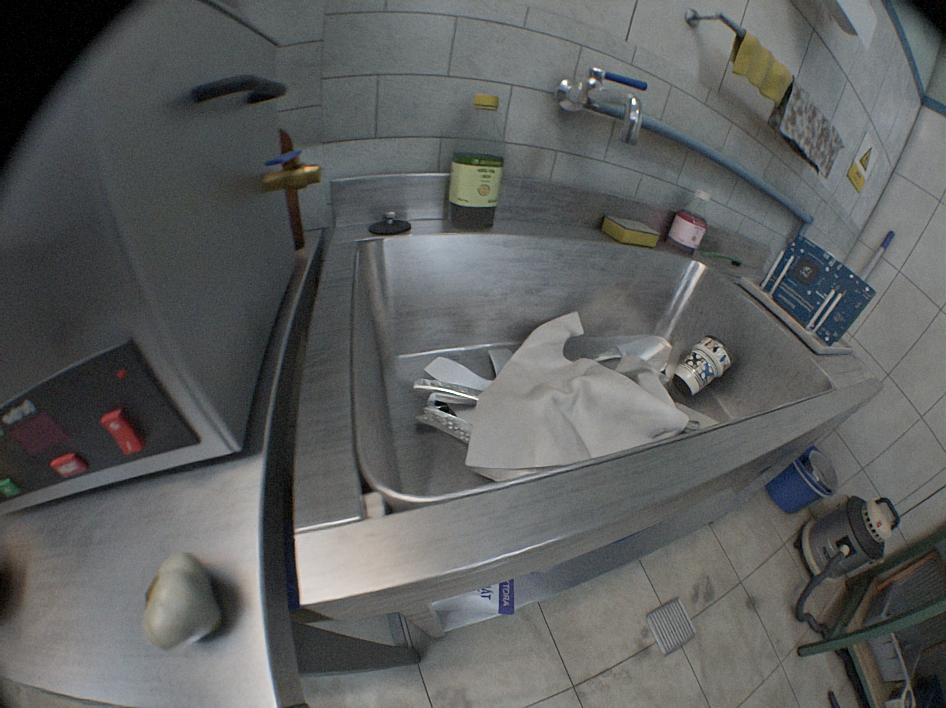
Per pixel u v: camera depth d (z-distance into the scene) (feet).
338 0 0.431
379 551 0.494
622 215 1.845
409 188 1.327
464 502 0.579
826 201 2.056
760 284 1.978
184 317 0.316
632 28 0.818
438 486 1.379
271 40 0.298
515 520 0.575
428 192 1.382
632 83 0.908
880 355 2.906
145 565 0.340
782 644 2.947
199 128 0.225
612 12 0.735
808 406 1.066
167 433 0.370
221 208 0.379
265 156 0.532
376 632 2.590
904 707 1.485
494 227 1.542
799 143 1.266
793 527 4.153
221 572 0.395
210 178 0.312
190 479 0.471
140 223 0.177
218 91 0.193
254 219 0.546
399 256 1.381
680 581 3.403
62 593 0.203
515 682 2.538
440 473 1.420
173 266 0.270
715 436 0.812
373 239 1.275
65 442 0.232
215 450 0.462
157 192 0.190
